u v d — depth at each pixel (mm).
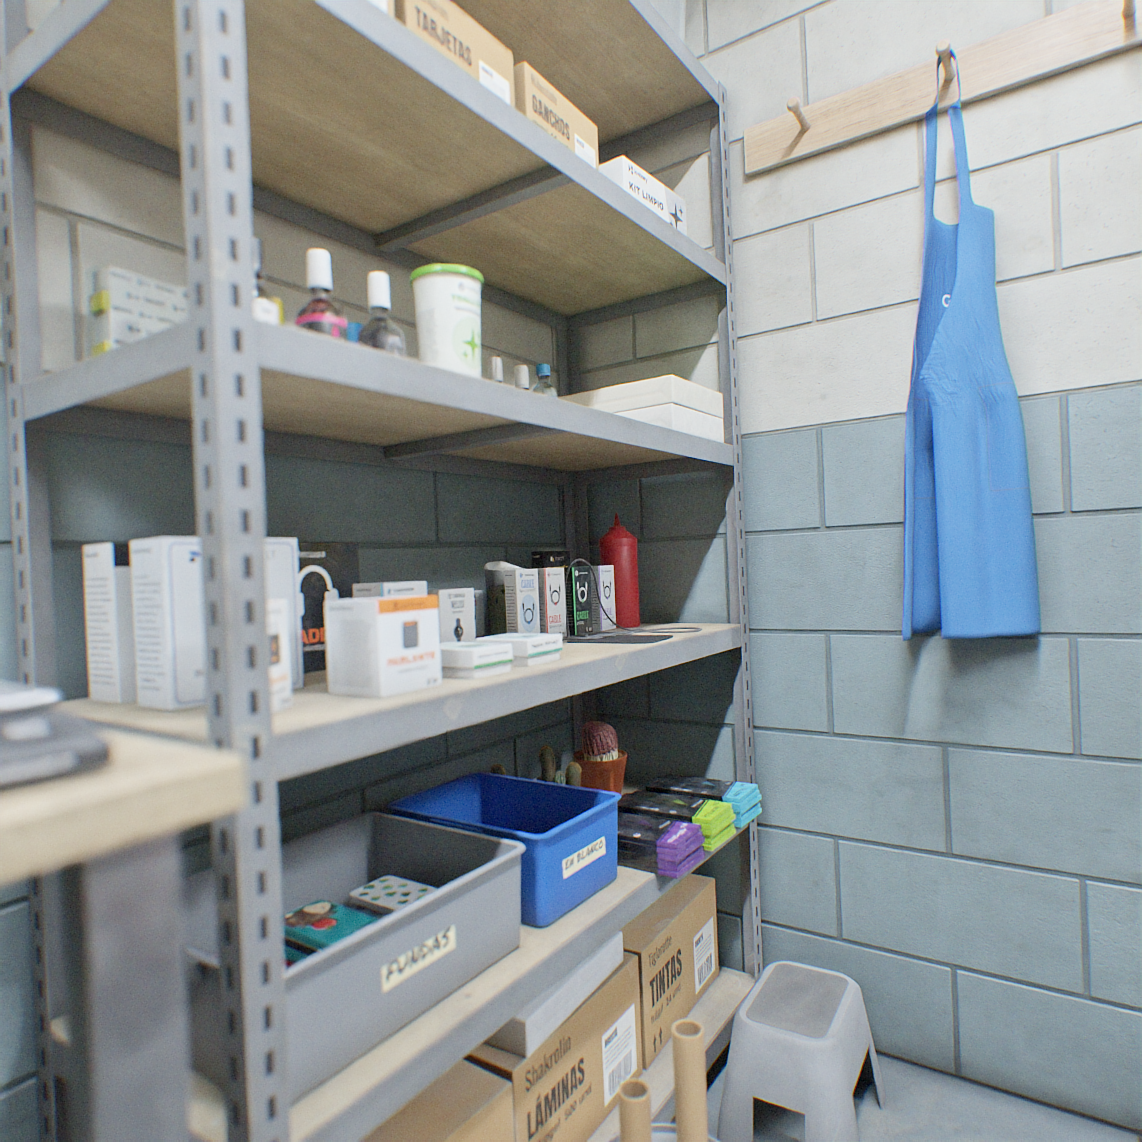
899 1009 1438
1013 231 1300
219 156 637
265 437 1128
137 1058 423
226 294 638
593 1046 1158
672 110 1599
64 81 878
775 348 1536
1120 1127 1255
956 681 1368
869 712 1453
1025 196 1288
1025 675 1307
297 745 683
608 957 1216
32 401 832
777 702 1554
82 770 405
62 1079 886
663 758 1705
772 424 1544
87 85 887
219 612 636
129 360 713
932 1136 1250
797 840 1539
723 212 1528
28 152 888
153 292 908
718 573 1619
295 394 915
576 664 1051
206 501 643
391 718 774
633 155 1705
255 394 657
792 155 1487
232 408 639
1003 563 1256
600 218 1284
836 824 1494
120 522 966
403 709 788
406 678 853
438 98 939
